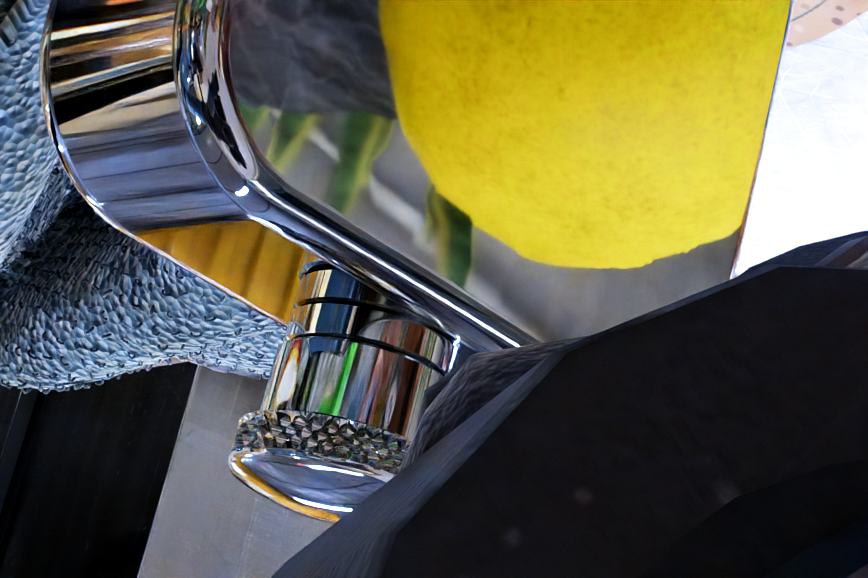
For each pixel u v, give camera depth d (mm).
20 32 378
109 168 183
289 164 178
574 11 204
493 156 195
